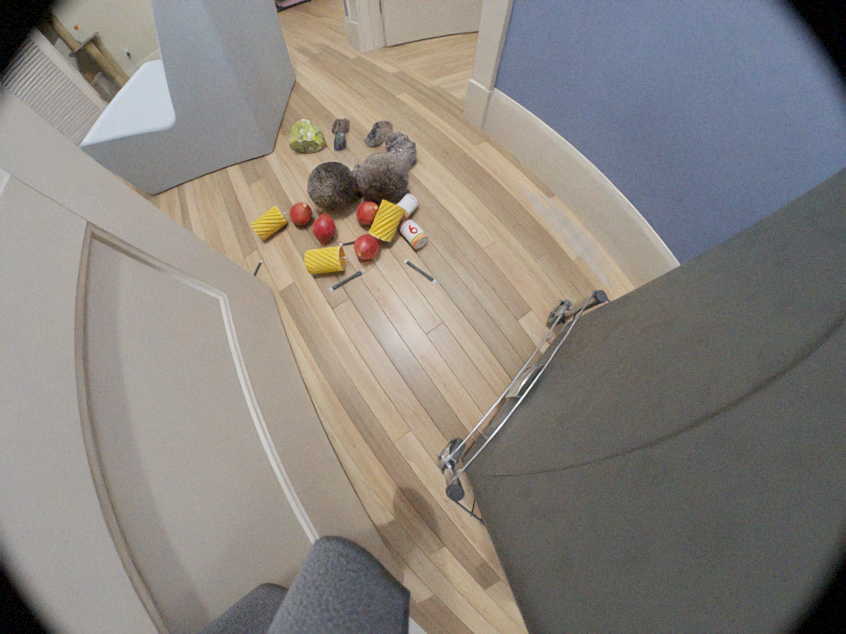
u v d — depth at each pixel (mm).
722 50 170
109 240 188
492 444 391
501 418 443
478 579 494
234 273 488
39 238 99
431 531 531
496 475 300
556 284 683
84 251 151
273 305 636
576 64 417
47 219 107
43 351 92
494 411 603
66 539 58
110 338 169
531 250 708
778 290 89
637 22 248
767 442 58
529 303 669
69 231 132
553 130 612
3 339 62
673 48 235
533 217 737
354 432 591
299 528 313
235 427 312
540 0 348
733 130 241
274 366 501
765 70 133
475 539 524
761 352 87
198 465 216
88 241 157
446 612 467
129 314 203
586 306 474
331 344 643
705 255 194
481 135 828
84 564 59
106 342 163
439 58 995
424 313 662
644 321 241
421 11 887
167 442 192
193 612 108
